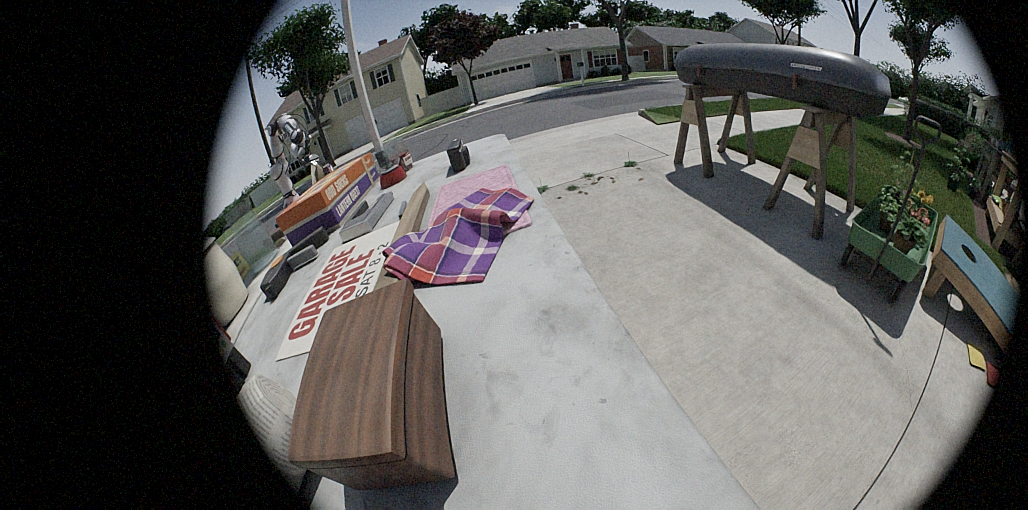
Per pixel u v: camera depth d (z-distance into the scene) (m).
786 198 1.792
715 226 1.592
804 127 1.200
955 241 0.736
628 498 0.112
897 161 2.281
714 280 1.235
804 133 1.215
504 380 0.184
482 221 0.335
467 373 0.188
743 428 0.674
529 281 0.276
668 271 1.323
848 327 0.874
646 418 0.155
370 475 0.078
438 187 0.561
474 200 0.419
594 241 1.589
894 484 0.312
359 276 0.302
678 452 0.133
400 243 0.316
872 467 0.405
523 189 0.475
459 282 0.278
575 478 0.124
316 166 1.026
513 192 0.426
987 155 1.197
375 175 0.738
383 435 0.080
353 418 0.082
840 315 0.933
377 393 0.098
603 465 0.130
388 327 0.138
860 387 0.653
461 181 0.553
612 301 1.202
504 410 0.163
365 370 0.109
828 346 0.834
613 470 0.127
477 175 0.569
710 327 1.025
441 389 0.163
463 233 0.329
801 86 1.137
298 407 0.074
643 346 0.995
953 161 2.428
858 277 1.079
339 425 0.076
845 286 1.054
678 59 1.936
